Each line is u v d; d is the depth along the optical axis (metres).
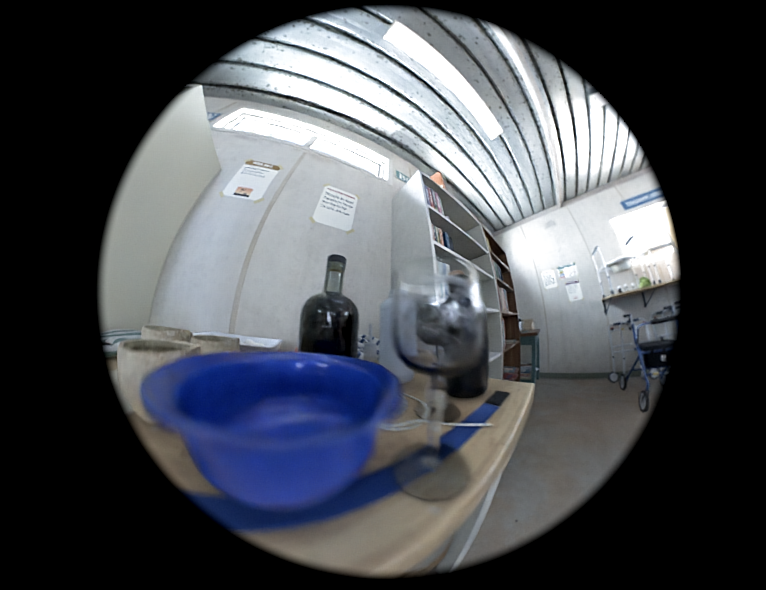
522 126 0.620
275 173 0.515
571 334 1.181
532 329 1.484
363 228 0.757
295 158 0.588
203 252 0.317
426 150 1.124
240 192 0.412
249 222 0.437
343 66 0.352
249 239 0.433
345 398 0.136
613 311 0.720
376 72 0.422
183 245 0.262
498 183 1.378
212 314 0.318
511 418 0.113
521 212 1.825
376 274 0.742
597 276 0.938
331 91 0.527
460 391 0.193
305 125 0.666
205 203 0.315
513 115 0.562
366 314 0.665
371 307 0.687
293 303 0.501
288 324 0.475
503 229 2.275
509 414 0.122
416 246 0.634
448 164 1.261
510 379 0.920
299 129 0.680
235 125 0.398
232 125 0.378
